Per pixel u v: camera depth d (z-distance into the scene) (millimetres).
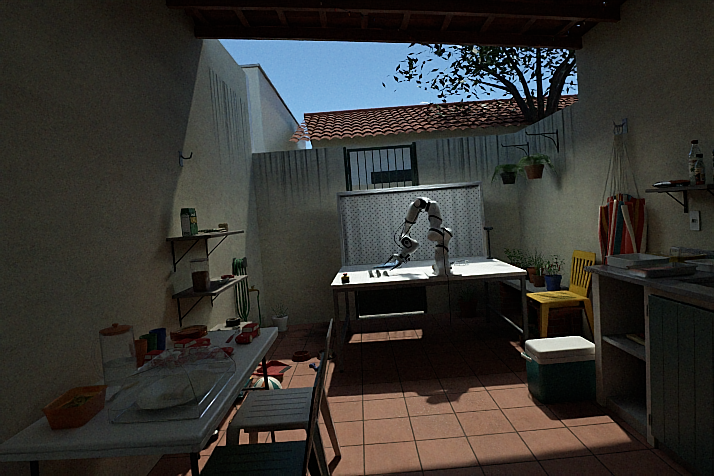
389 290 5545
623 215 2982
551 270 4201
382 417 2805
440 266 3633
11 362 1481
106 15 2255
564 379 2785
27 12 1671
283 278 5446
